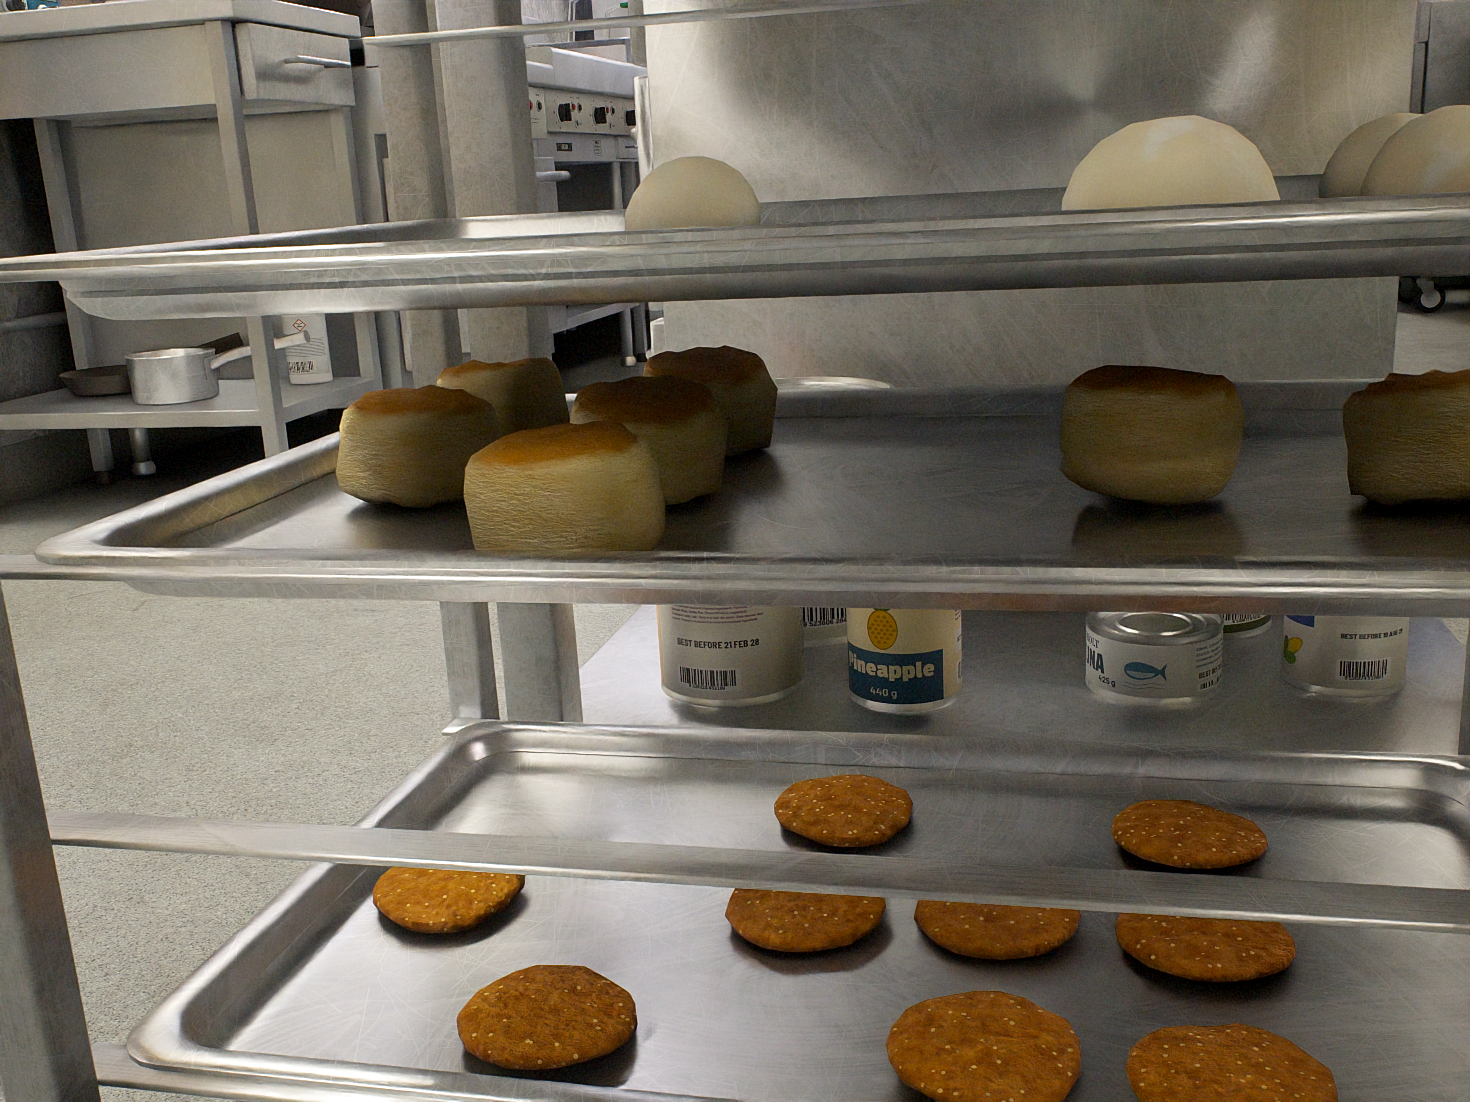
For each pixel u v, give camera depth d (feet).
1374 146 1.809
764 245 1.212
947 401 2.256
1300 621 2.985
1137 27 3.585
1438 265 1.182
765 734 2.506
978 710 2.991
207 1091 1.602
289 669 5.981
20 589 7.499
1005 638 3.433
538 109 11.768
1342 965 1.822
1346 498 1.701
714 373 2.088
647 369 2.135
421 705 5.476
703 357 2.161
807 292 1.314
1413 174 1.530
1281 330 3.696
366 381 9.425
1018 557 1.284
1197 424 1.625
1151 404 1.635
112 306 1.464
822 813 2.253
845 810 2.251
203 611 6.906
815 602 1.380
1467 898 1.273
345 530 1.819
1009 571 1.265
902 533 1.652
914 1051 1.635
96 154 9.744
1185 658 2.935
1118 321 3.781
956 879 1.357
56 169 9.682
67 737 5.345
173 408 8.620
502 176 2.656
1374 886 1.302
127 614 6.926
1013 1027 1.660
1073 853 2.154
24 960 1.518
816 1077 1.655
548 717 2.933
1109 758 2.351
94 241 9.921
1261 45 3.533
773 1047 1.716
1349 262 1.193
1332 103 3.531
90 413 8.634
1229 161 1.288
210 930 3.865
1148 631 3.010
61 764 5.087
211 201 9.643
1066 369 3.843
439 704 5.476
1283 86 3.546
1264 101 3.564
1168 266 1.224
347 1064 1.619
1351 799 2.261
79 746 5.249
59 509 9.471
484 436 1.905
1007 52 3.669
